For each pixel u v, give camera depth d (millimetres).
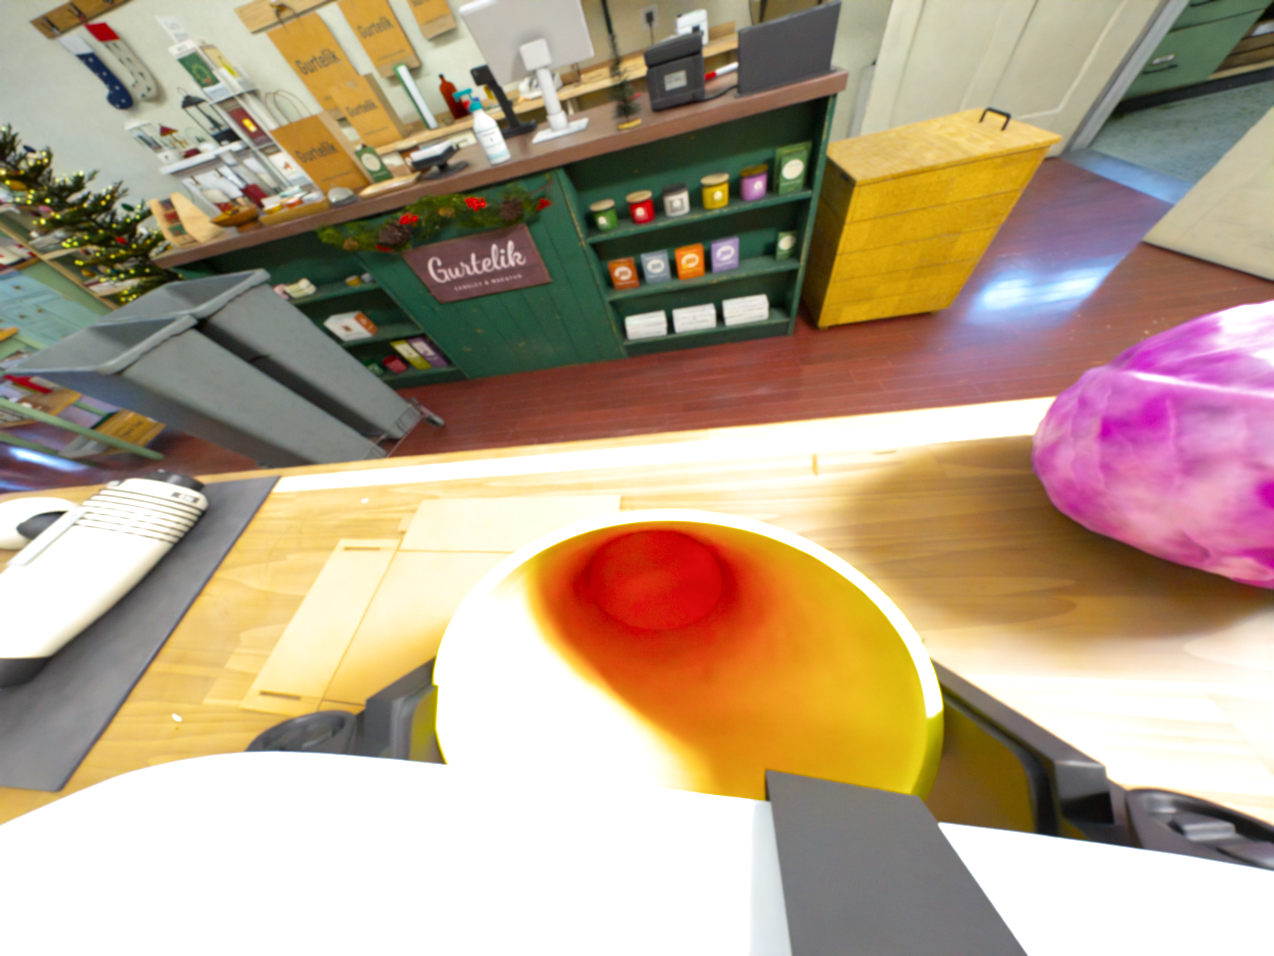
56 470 2414
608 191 1268
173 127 2457
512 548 283
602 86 1987
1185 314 1291
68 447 2234
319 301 1714
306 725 58
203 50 1962
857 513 245
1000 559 211
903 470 257
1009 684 178
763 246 1422
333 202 1231
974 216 1204
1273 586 152
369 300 1701
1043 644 185
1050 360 1294
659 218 1274
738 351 1682
